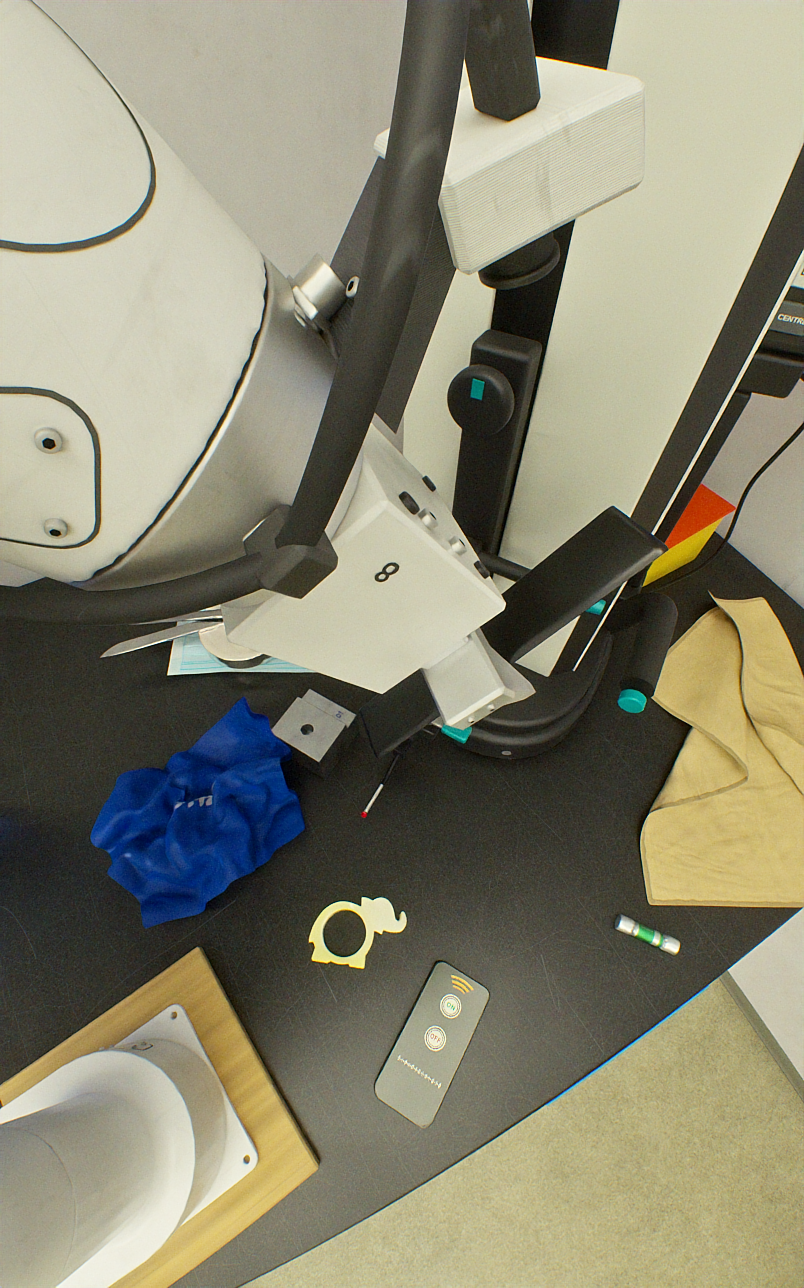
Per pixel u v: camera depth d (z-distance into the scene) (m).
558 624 0.197
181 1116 0.285
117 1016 0.373
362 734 0.520
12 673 0.562
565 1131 0.959
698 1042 1.039
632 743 0.512
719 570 0.646
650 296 0.214
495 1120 0.346
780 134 0.152
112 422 0.064
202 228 0.067
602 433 0.274
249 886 0.439
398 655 0.153
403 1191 0.323
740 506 0.428
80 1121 0.237
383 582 0.122
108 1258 0.243
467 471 0.313
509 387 0.239
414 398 0.320
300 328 0.083
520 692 0.198
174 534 0.080
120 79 0.344
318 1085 0.359
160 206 0.061
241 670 0.562
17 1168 0.180
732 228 0.180
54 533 0.071
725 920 0.418
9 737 0.517
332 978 0.399
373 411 0.062
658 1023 0.380
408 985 0.396
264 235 0.480
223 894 0.435
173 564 0.085
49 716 0.531
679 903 0.426
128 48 0.330
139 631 0.594
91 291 0.056
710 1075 1.003
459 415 0.258
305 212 0.480
